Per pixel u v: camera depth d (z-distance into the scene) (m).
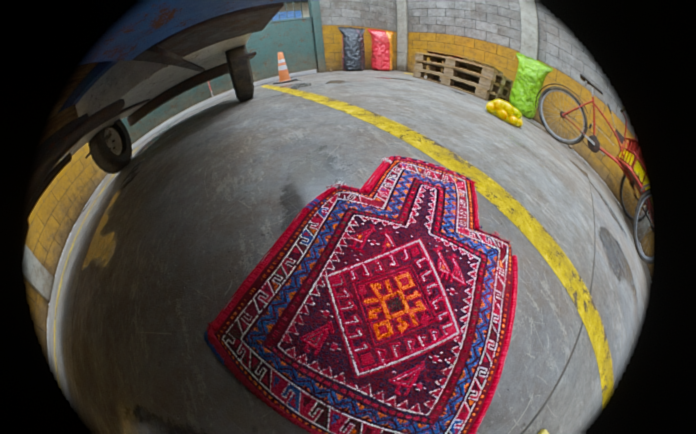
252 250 0.288
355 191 0.335
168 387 0.147
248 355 0.180
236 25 0.248
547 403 0.079
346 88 1.099
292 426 0.139
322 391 0.154
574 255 0.217
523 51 0.677
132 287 0.248
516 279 0.206
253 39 1.592
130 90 0.361
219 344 0.189
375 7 1.573
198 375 0.169
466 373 0.144
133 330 0.192
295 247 0.268
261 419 0.142
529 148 0.555
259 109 0.897
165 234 0.331
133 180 0.633
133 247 0.318
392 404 0.139
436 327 0.185
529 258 0.237
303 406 0.146
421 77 1.905
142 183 0.558
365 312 0.203
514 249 0.252
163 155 0.734
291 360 0.175
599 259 0.183
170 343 0.191
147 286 0.250
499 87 1.220
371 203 0.307
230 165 0.474
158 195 0.448
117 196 0.572
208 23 0.159
